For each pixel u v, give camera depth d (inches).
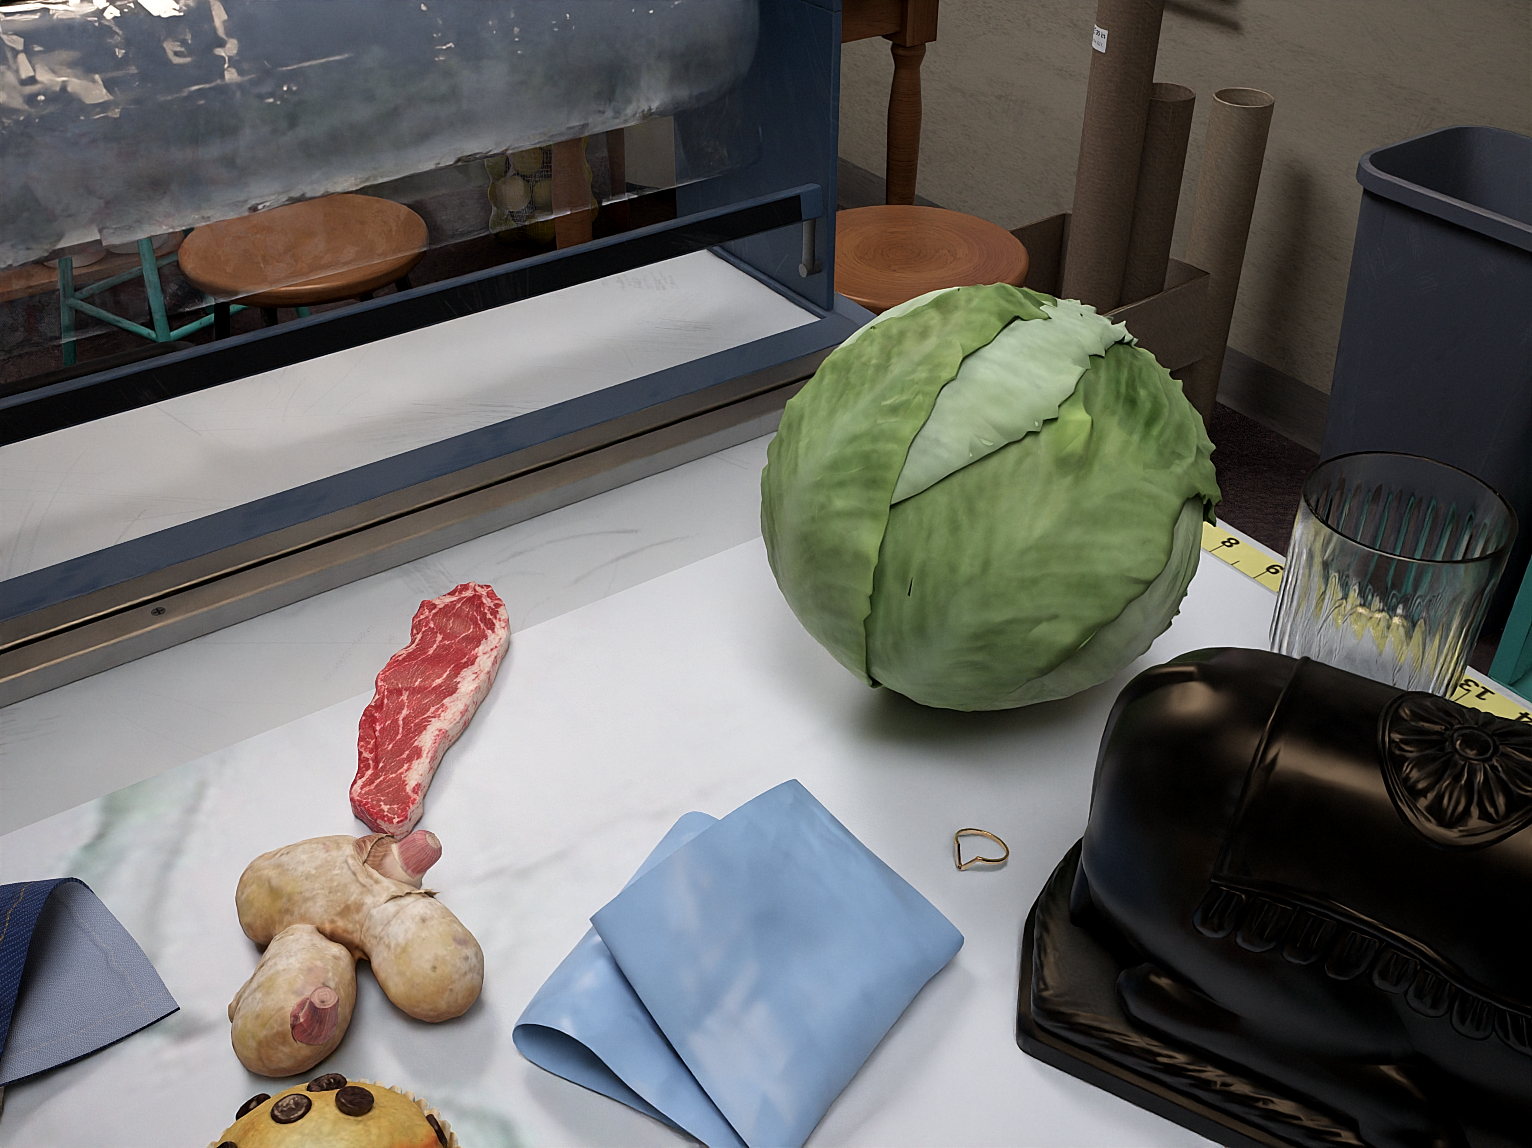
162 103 24.75
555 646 24.26
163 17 24.94
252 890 18.69
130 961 18.81
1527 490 75.32
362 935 18.17
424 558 26.40
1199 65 95.71
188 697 23.33
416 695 22.59
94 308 99.67
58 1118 17.17
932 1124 17.18
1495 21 79.02
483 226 127.56
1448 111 82.93
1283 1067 16.15
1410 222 73.88
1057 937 18.30
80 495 28.01
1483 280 71.82
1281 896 15.46
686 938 17.36
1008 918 19.67
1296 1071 16.08
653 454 28.37
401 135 27.58
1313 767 15.36
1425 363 76.32
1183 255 102.23
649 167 131.18
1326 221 91.92
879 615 19.77
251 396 31.09
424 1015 17.81
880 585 19.60
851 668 20.96
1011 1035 18.18
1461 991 14.83
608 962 17.90
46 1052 17.55
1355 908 15.17
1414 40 83.14
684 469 28.84
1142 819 16.19
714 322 33.94
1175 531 19.92
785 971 17.42
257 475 28.60
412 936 17.87
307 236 79.99
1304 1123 16.29
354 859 18.58
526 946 19.26
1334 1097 15.93
